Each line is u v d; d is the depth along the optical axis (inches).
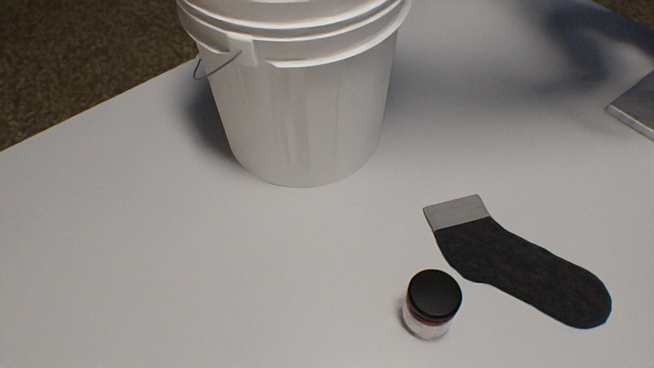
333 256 28.66
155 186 32.01
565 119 34.52
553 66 37.79
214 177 32.32
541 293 26.68
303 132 27.14
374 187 31.50
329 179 31.33
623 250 28.40
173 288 27.74
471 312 26.46
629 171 31.71
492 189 31.16
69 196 31.72
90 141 34.48
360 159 31.58
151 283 27.96
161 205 31.11
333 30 21.80
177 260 28.78
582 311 26.03
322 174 30.66
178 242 29.49
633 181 31.24
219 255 28.90
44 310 27.17
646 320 25.95
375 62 25.35
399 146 33.46
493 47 39.29
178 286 27.80
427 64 38.31
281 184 31.60
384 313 26.55
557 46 39.16
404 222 29.90
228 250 29.08
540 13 41.74
